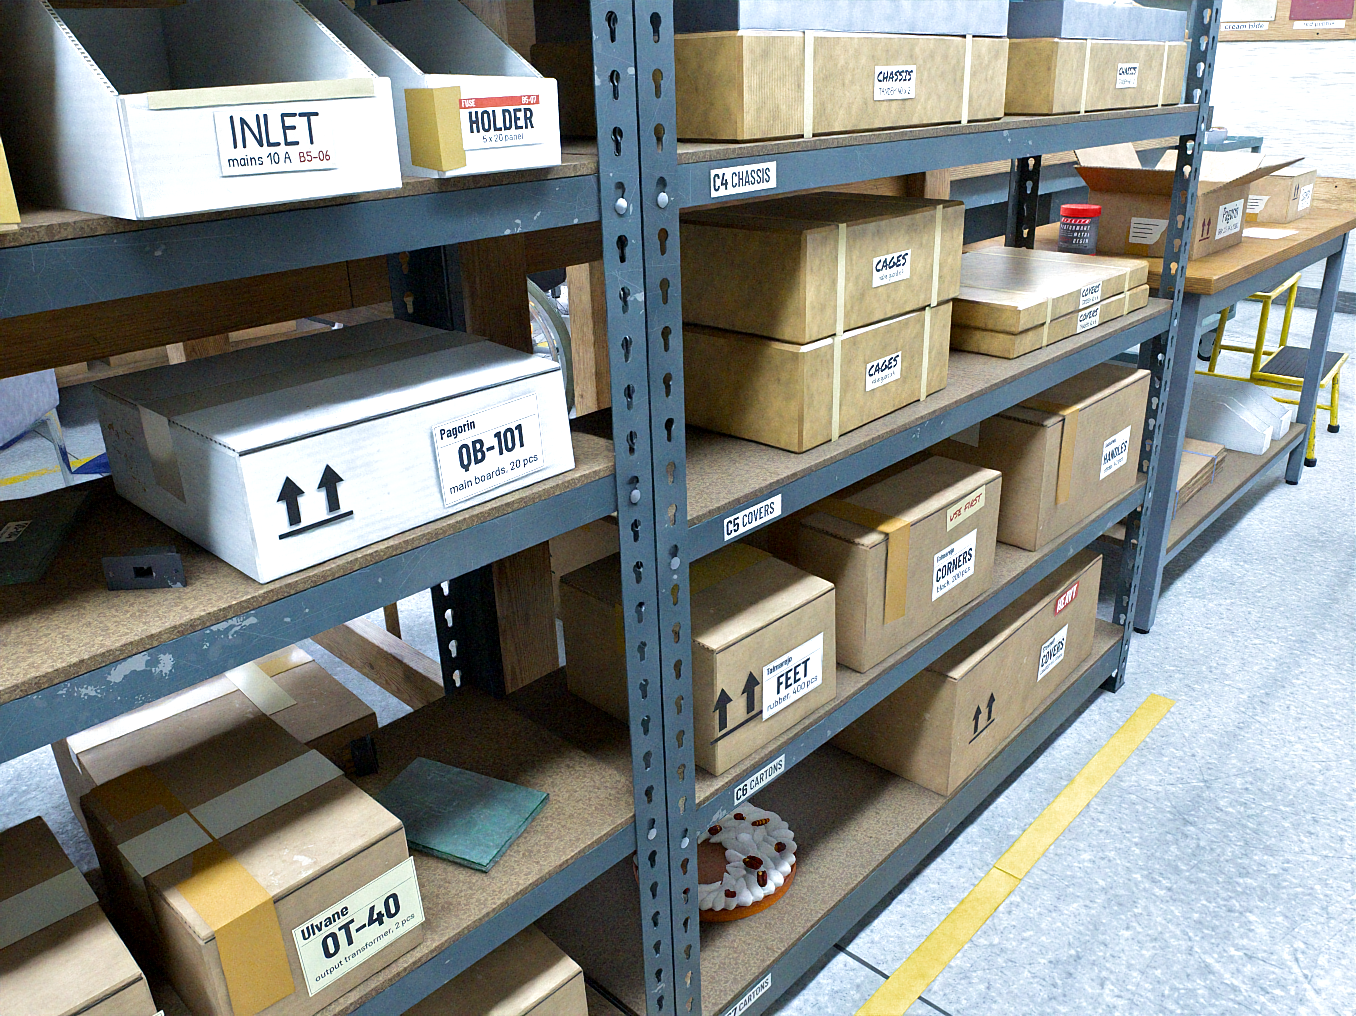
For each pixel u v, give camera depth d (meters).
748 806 1.437
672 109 0.771
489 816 0.939
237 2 0.646
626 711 1.140
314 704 1.538
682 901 1.043
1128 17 1.331
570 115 0.990
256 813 0.778
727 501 0.942
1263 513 2.676
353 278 1.131
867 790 1.506
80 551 0.691
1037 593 1.632
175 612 0.607
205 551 0.686
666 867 1.007
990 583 1.419
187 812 0.780
